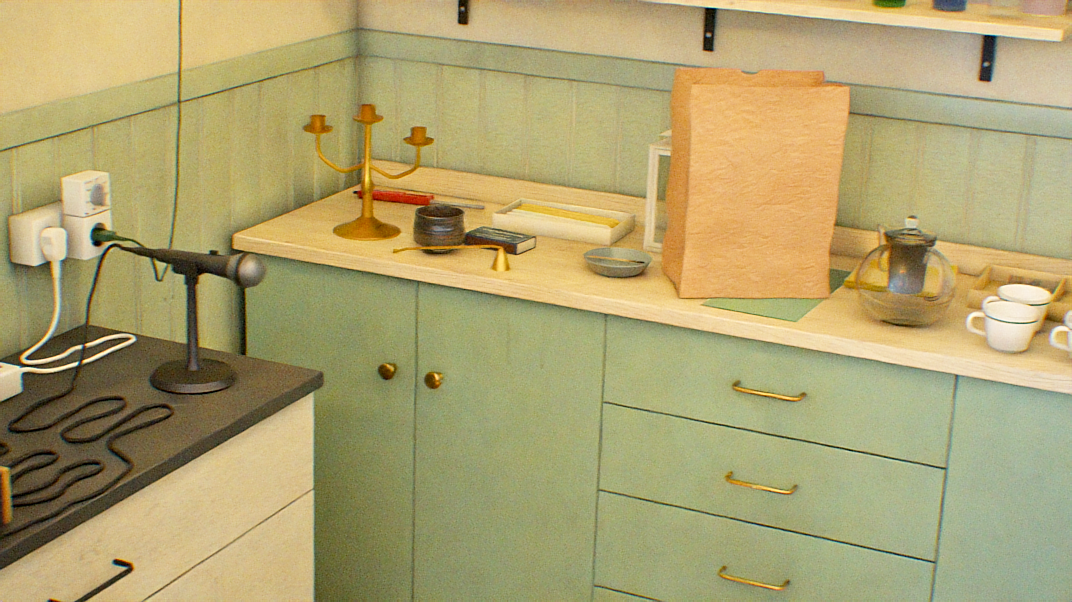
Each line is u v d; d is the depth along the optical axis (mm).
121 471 2295
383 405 3155
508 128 3426
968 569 2769
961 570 2775
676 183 2957
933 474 2753
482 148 3461
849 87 3117
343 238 3177
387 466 3186
